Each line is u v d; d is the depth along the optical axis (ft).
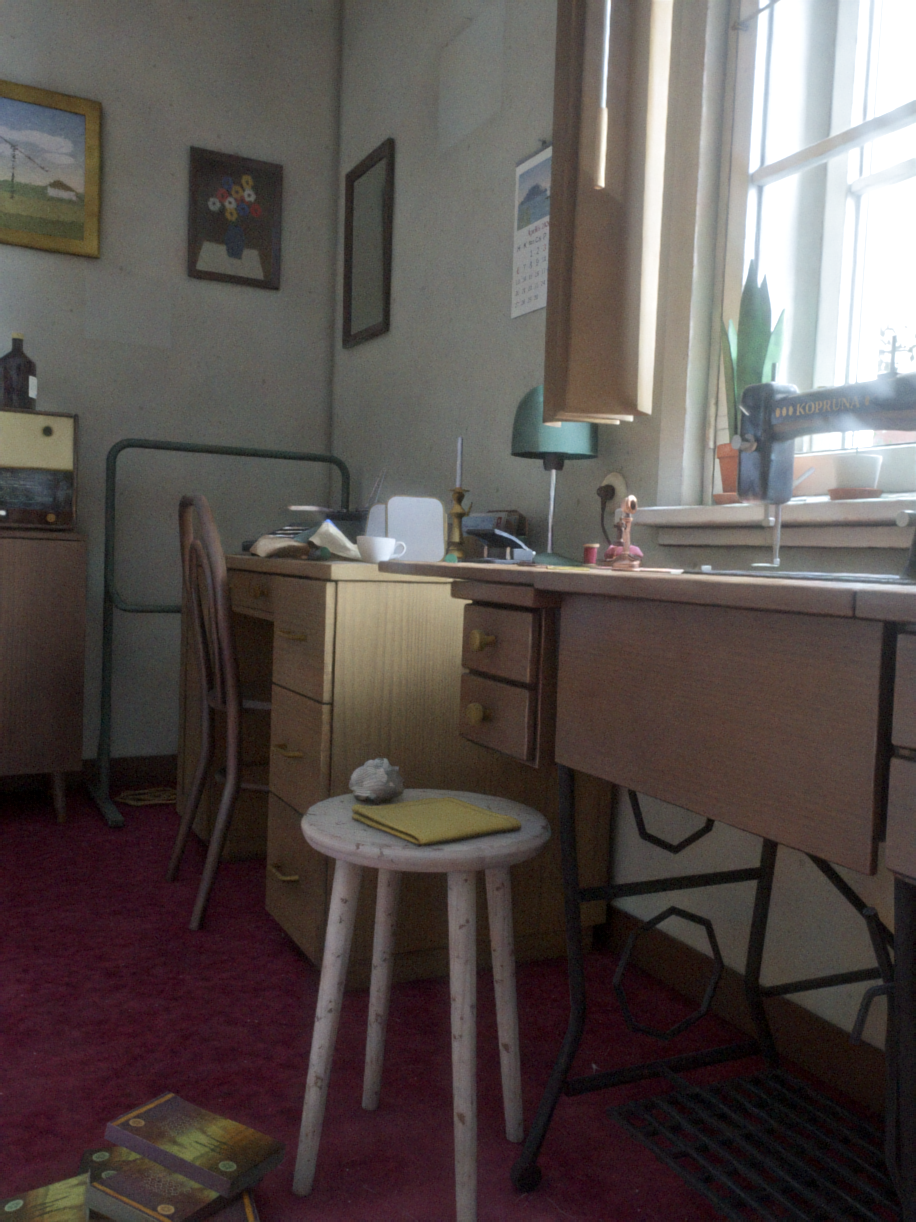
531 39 8.164
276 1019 5.851
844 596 2.776
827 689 2.989
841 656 2.945
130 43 10.900
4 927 7.094
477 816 4.338
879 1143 4.858
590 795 6.880
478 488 8.859
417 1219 4.168
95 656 11.114
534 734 4.344
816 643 3.027
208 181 11.299
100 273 10.902
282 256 11.724
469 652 4.766
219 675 7.360
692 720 3.506
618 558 4.567
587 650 4.062
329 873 6.108
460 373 9.178
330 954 4.281
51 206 10.650
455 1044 4.111
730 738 3.342
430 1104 5.019
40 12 10.520
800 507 5.174
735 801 3.319
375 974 4.842
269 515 11.841
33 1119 4.789
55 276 10.717
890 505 4.698
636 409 5.886
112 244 10.936
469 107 9.078
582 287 5.865
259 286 11.591
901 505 4.646
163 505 11.322
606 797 6.938
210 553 7.028
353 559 7.141
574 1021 4.428
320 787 6.061
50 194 10.638
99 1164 4.355
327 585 6.001
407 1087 5.168
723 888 6.119
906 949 2.838
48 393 10.754
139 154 11.000
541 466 7.959
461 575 4.771
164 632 11.412
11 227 10.506
